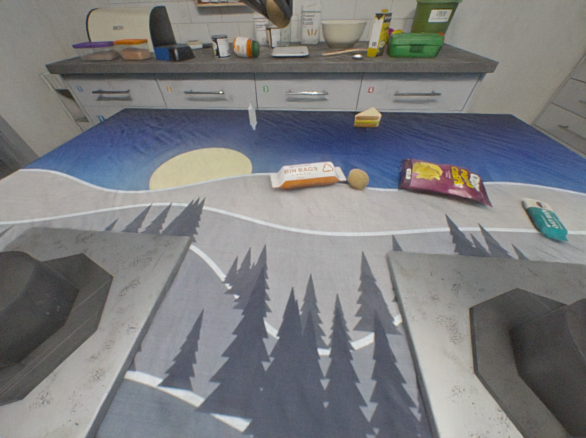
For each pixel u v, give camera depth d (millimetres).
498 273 341
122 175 589
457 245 401
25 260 279
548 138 685
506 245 399
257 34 1255
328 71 945
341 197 505
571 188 510
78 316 299
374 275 362
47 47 1452
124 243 401
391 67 912
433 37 899
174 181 564
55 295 288
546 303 298
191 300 339
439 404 234
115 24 1166
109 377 257
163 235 412
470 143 673
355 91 1024
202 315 322
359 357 280
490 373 244
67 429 226
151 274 354
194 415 244
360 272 367
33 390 250
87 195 531
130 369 276
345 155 637
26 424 229
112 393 253
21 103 1337
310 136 729
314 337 298
